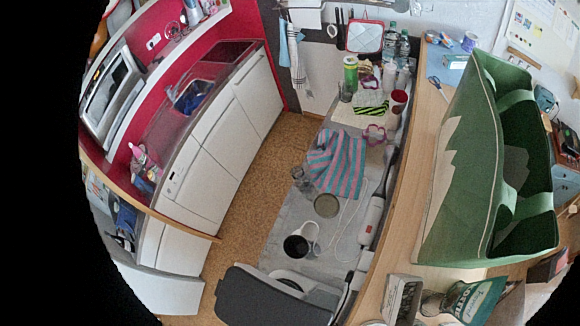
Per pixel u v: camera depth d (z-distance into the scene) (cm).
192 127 98.2
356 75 94.8
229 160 142.3
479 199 20.8
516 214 20.6
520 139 36.1
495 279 20.7
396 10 84.8
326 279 54.7
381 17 104.8
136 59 59.4
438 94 71.7
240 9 123.5
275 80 181.2
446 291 33.3
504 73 35.5
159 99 108.5
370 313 32.6
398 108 81.3
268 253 59.9
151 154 84.6
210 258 123.3
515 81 35.5
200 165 111.5
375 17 106.1
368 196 72.4
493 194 19.0
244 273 29.7
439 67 80.9
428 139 60.7
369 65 106.2
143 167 78.5
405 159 57.3
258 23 131.9
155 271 54.0
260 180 171.8
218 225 134.1
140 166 78.0
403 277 28.0
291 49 123.8
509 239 26.5
